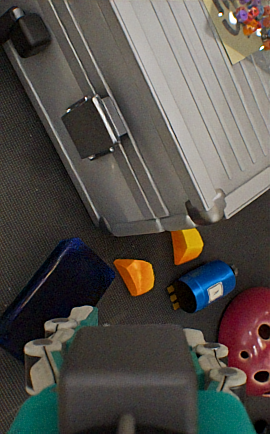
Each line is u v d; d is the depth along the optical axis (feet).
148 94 0.907
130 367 0.355
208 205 0.948
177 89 0.935
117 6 0.868
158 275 1.469
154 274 1.461
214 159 0.973
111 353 0.383
